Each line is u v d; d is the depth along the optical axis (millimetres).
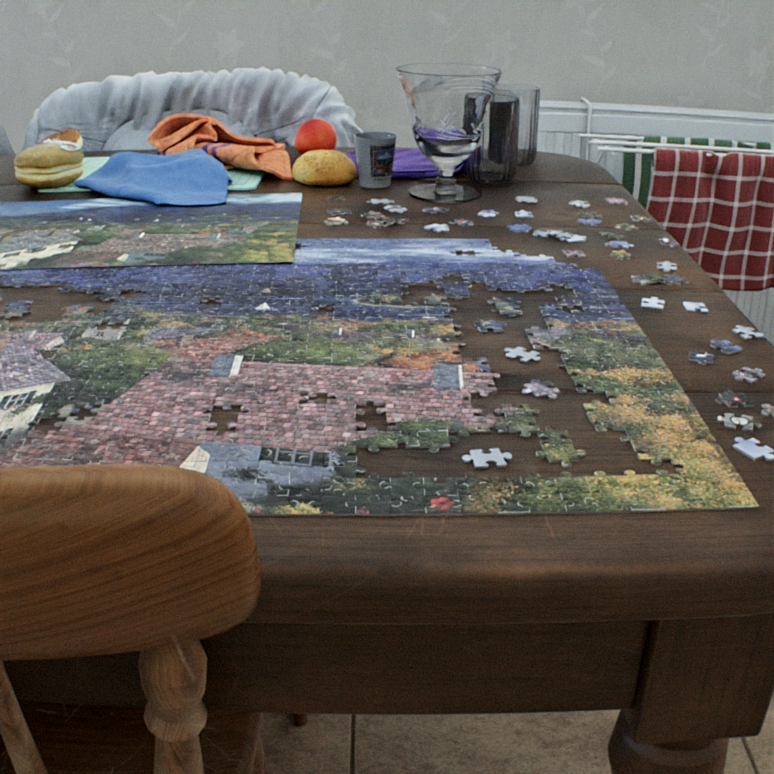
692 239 1611
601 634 552
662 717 567
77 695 571
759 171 1567
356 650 554
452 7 1775
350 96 1849
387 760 1296
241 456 539
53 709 777
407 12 1779
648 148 1711
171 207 1031
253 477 518
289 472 523
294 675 563
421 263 853
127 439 554
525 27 1792
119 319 726
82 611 382
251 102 1386
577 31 1794
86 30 1780
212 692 569
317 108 1358
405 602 456
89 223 977
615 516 489
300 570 451
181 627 408
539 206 1051
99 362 653
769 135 1779
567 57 1817
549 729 1350
